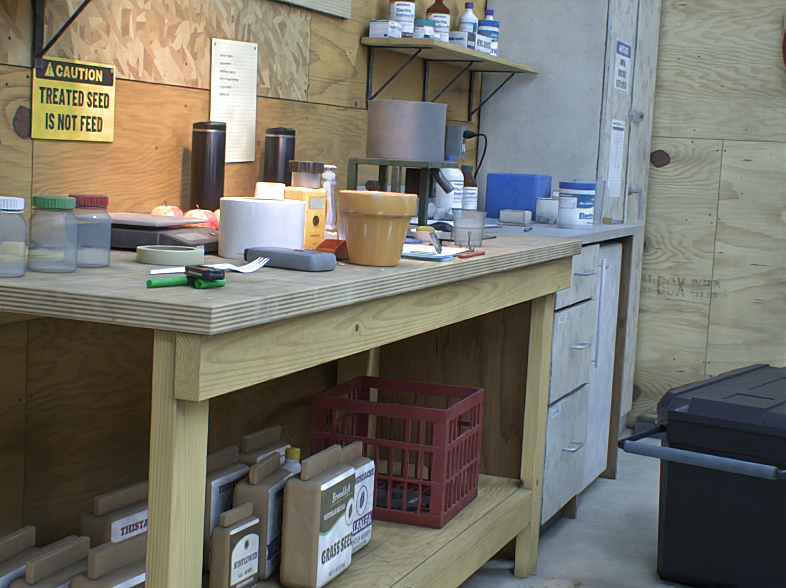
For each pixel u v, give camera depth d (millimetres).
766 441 3276
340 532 2646
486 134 4750
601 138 4597
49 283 1817
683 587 3486
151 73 2741
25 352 2432
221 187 2835
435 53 3933
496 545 3190
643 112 5081
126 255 2307
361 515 2827
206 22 2929
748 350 5332
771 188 5252
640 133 5168
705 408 3369
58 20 2435
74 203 1972
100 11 2555
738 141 5286
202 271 1844
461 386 3355
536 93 4670
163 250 2166
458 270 2553
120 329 2719
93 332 2629
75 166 2525
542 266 3204
